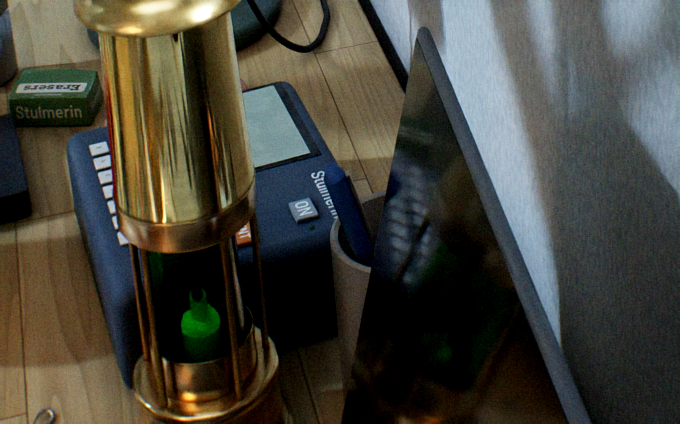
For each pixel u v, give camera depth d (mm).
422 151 693
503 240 581
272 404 840
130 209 785
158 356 811
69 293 988
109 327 927
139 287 840
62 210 1066
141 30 735
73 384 915
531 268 927
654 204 710
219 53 764
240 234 909
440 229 655
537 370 532
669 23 661
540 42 845
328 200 934
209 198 777
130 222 788
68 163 1026
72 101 1149
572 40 791
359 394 757
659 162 696
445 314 637
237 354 812
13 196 1055
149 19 735
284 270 901
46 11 1318
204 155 770
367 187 1054
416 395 665
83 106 1149
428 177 680
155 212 777
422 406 655
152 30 735
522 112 898
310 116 1027
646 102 701
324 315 918
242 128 789
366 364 750
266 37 1244
